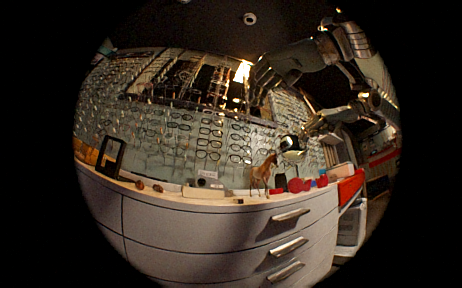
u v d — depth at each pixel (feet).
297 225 0.732
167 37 3.019
